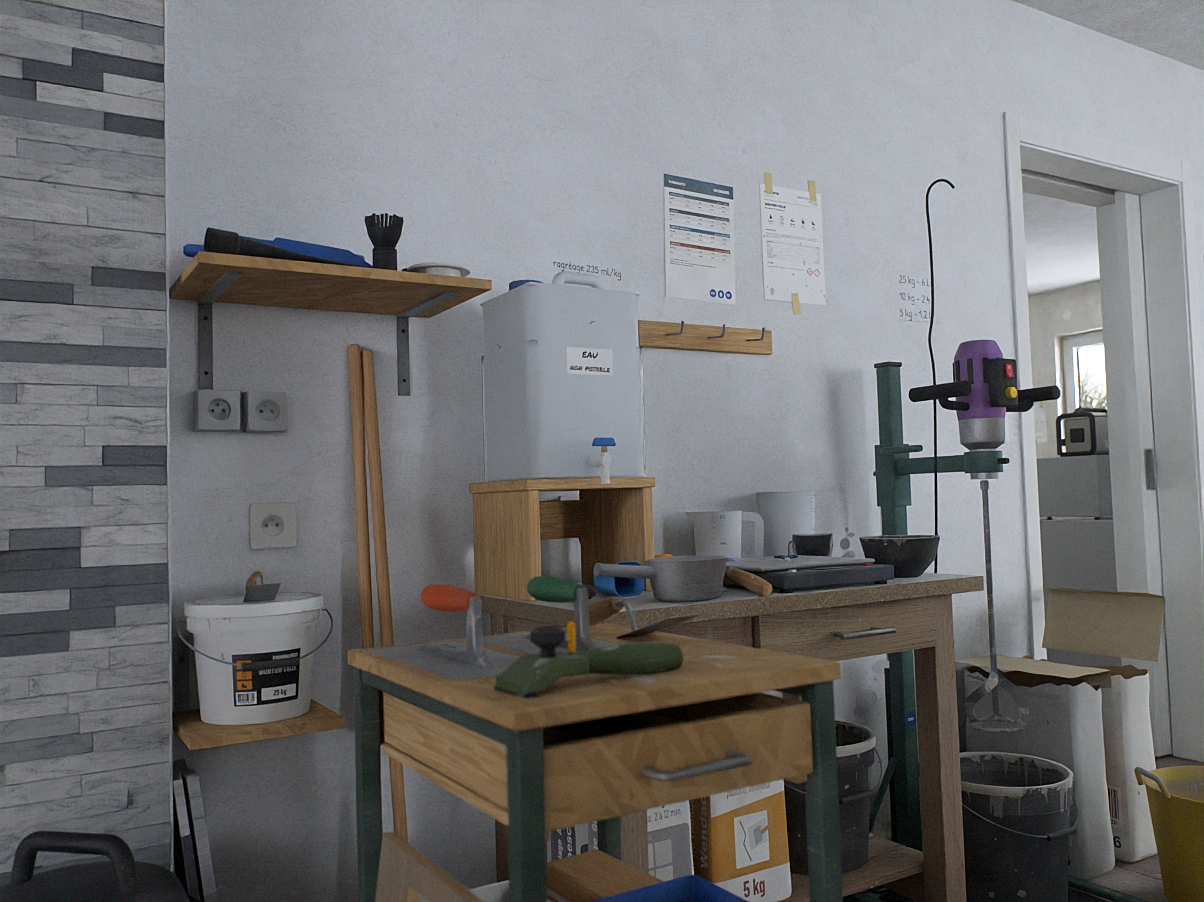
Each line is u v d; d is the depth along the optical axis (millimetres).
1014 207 3069
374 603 1965
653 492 2325
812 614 1847
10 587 1526
